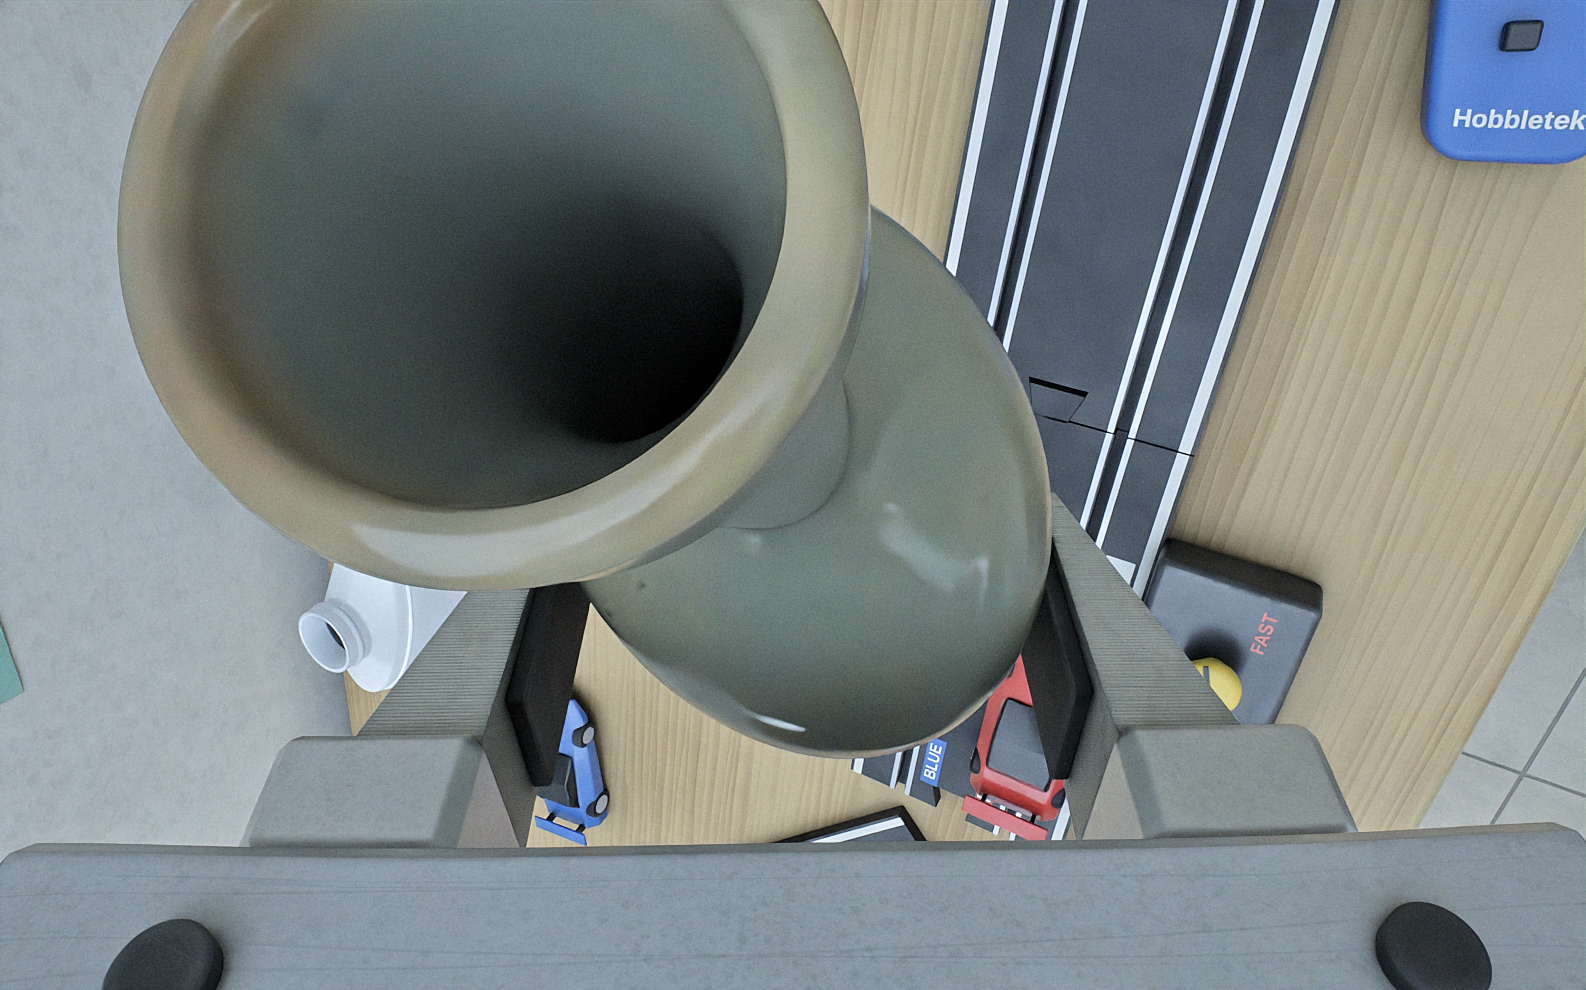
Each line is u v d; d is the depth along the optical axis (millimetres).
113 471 543
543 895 60
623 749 621
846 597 85
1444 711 388
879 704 88
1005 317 402
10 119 444
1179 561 391
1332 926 58
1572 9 270
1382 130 323
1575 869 61
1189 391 376
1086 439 401
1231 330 361
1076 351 389
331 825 76
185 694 632
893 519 84
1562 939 58
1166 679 91
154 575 586
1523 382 332
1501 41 276
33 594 520
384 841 76
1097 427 397
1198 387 374
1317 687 408
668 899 60
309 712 740
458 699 90
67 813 575
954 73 376
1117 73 344
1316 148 334
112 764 595
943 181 394
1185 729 83
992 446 88
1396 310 342
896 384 85
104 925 58
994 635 89
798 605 85
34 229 467
